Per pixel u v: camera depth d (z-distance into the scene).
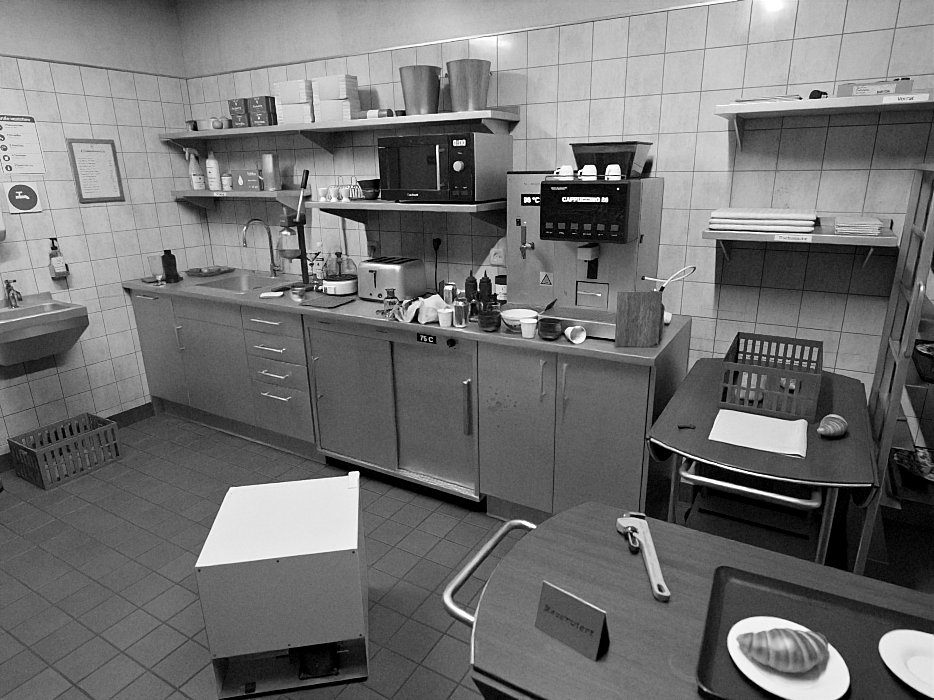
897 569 2.049
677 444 1.676
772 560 1.182
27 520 2.706
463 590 2.209
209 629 1.674
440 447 2.689
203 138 3.614
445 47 2.770
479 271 3.002
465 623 1.086
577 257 2.329
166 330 3.499
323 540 1.715
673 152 2.386
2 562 2.415
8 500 2.875
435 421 2.662
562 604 0.991
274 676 1.821
